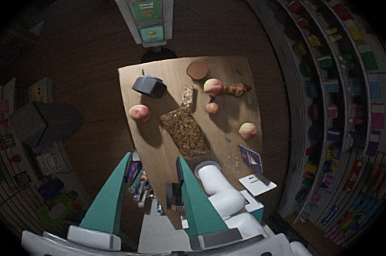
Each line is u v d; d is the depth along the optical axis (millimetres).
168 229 695
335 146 1020
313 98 1274
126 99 522
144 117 477
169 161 586
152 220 804
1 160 450
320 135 1169
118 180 79
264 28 1352
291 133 1653
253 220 268
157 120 551
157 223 767
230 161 622
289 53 1164
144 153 567
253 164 517
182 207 464
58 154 1214
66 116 1030
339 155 970
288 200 1628
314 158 1426
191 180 96
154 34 646
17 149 671
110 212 53
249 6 1271
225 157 615
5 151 552
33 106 647
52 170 1041
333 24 475
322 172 1150
